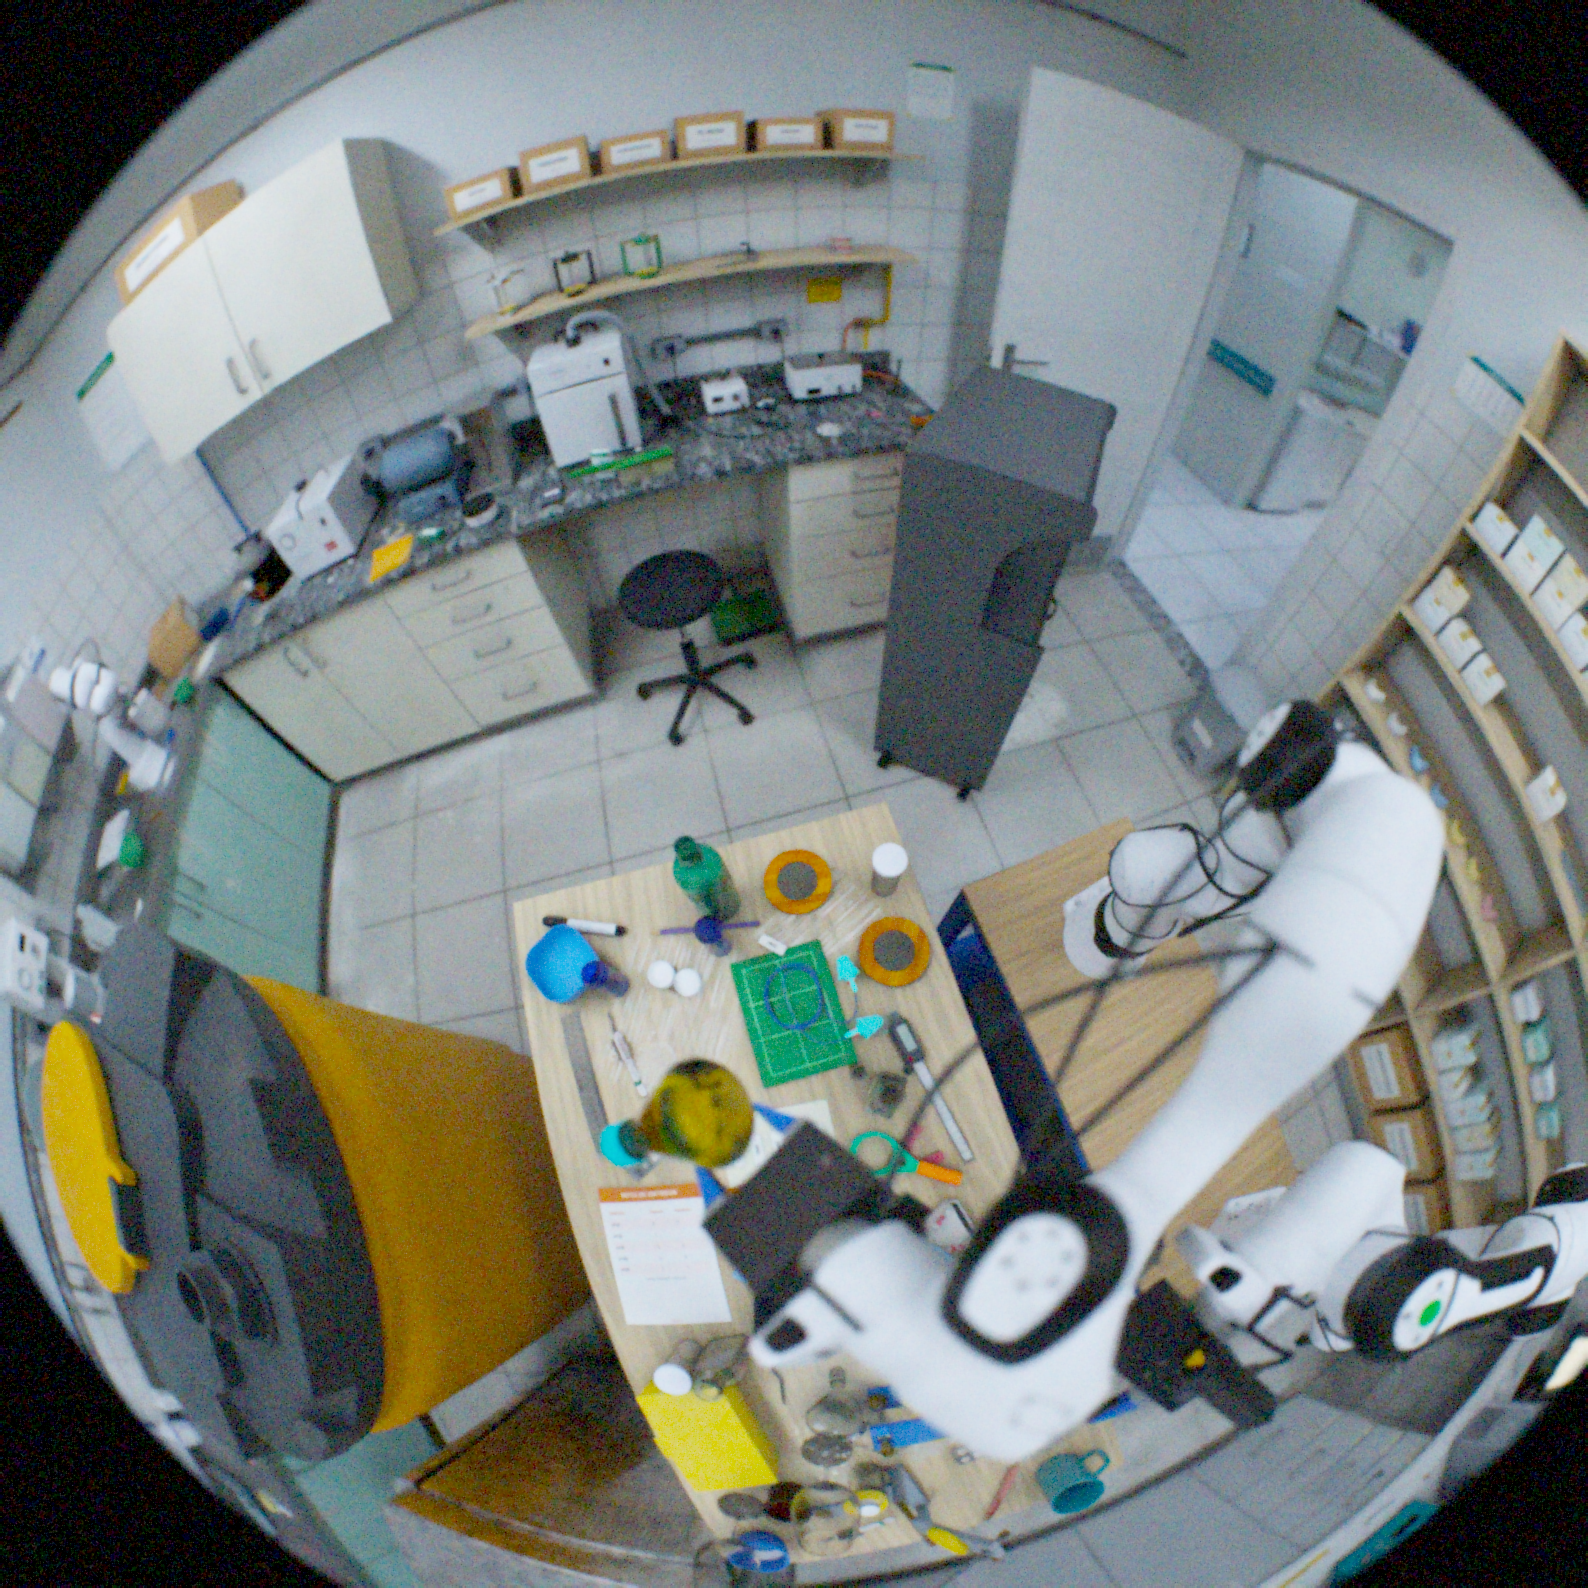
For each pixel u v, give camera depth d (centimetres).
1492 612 79.3
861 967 78.1
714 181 102.4
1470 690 80.9
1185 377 163.6
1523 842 79.9
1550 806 60.3
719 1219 32.3
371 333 98.8
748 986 76.2
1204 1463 61.9
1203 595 246.7
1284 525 292.2
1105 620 233.3
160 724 98.5
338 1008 79.0
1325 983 22.1
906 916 81.7
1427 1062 96.5
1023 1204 23.8
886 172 109.6
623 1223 59.3
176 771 91.9
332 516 114.1
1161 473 305.8
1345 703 141.4
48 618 49.6
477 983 156.0
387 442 130.3
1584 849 57.7
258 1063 45.1
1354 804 26.2
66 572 55.1
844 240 119.4
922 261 140.1
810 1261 28.2
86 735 74.4
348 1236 40.6
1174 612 238.8
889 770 195.1
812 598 192.6
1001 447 100.1
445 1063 95.4
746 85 75.2
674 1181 63.0
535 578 149.3
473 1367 51.9
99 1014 46.4
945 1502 35.9
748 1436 39.7
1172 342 146.8
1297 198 123.8
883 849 75.8
